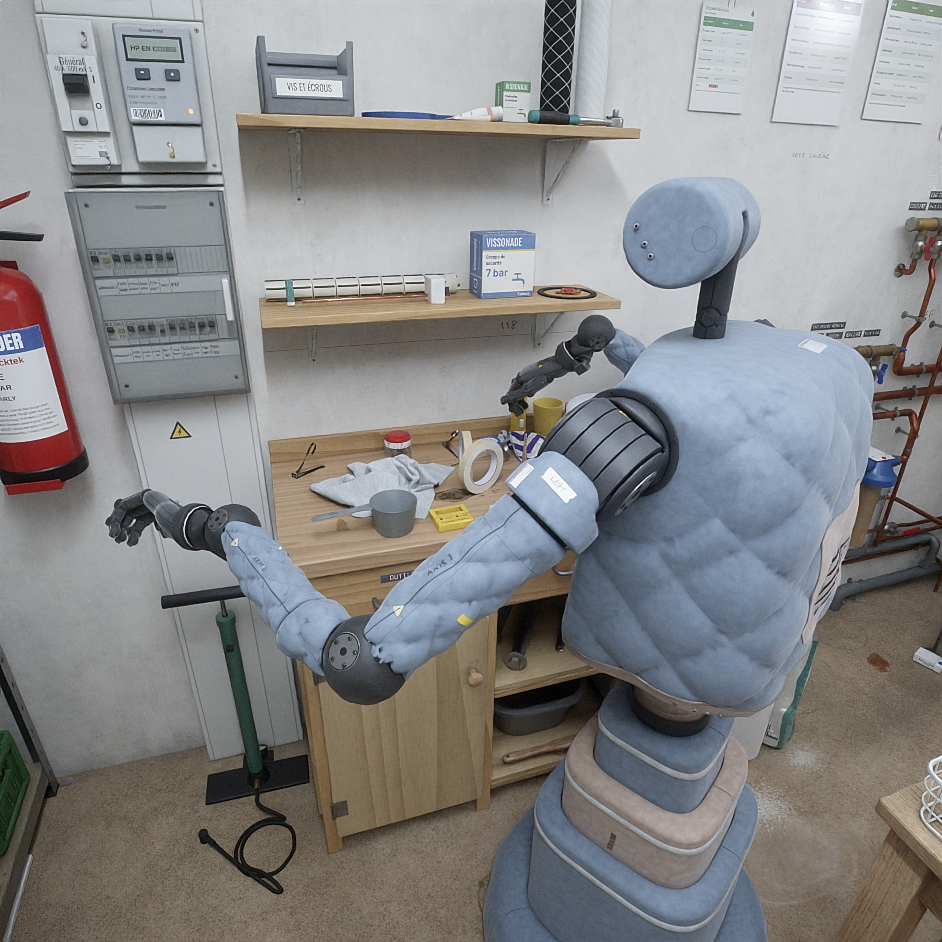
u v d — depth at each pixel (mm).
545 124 1159
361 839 1532
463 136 1308
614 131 1203
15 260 1152
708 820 972
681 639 725
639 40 1336
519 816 1596
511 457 1511
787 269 1707
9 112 1059
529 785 1677
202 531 837
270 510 1527
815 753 1780
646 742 971
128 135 1066
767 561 653
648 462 609
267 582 745
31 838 1446
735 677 711
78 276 1196
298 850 1502
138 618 1537
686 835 952
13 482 1162
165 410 1289
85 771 1676
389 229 1341
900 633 2248
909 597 2439
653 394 660
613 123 1213
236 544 790
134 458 1373
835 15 1441
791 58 1452
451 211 1365
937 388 2046
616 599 772
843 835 1558
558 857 1085
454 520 1212
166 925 1342
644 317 1629
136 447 1302
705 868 1020
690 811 991
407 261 1381
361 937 1334
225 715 1663
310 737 1378
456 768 1480
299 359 1397
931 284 1816
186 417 1309
